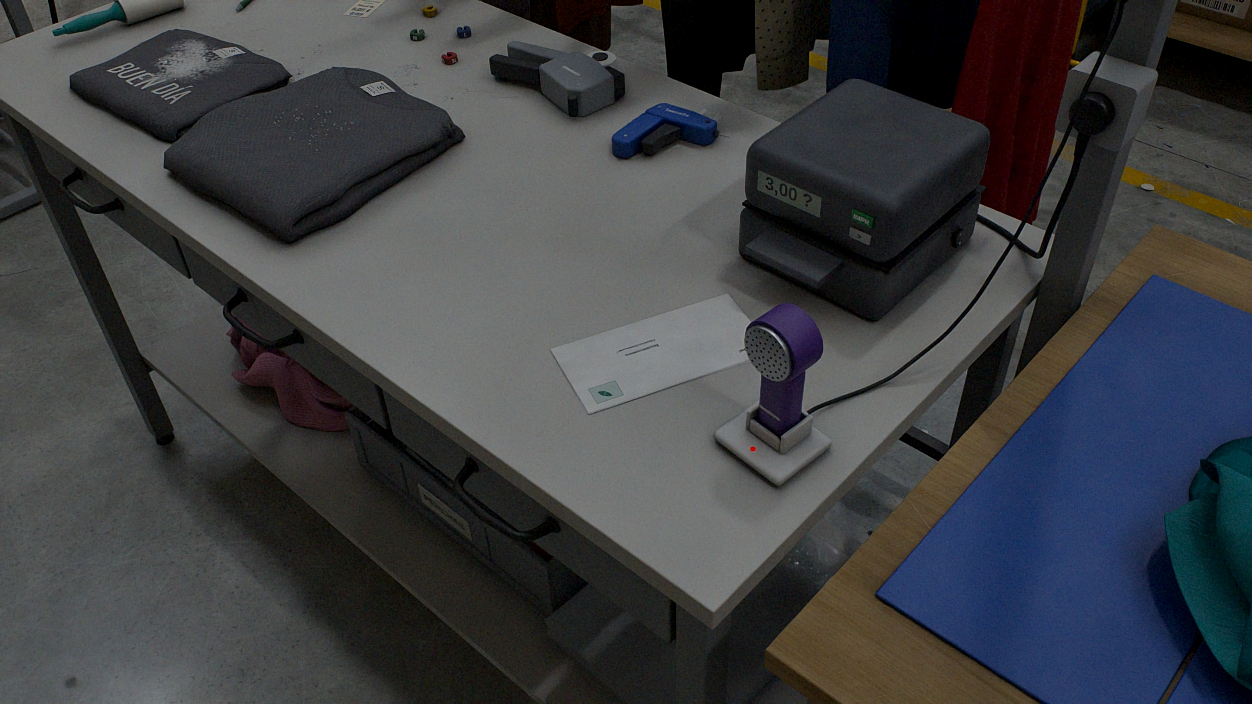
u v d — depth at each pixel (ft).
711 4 5.453
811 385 3.768
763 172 3.964
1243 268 4.178
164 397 8.085
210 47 5.675
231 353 7.242
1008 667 2.919
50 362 8.411
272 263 4.374
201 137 4.804
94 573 6.901
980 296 4.097
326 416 6.643
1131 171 9.949
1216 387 3.681
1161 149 10.210
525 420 3.681
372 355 3.946
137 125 5.222
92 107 5.367
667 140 4.903
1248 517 3.013
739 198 4.620
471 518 5.689
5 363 8.417
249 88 5.311
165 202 4.722
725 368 3.841
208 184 4.647
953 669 2.938
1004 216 4.472
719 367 3.841
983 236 4.375
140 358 7.237
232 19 6.062
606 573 3.671
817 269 3.878
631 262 4.312
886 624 3.049
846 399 3.712
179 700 6.218
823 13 5.582
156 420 7.559
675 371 3.832
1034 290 4.151
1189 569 3.066
